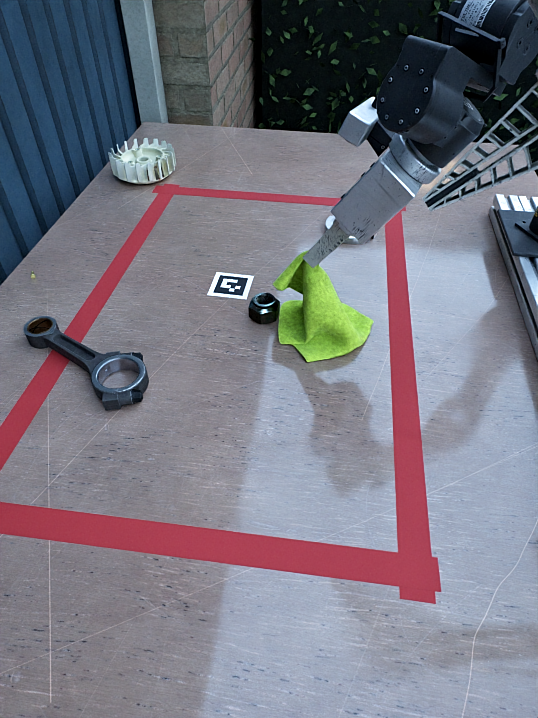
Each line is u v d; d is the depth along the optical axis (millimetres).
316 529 494
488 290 772
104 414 594
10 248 990
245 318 720
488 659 414
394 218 925
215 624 432
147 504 511
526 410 603
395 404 608
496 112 2237
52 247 848
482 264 822
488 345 684
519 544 484
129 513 504
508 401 613
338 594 450
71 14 1136
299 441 568
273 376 640
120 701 392
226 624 432
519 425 587
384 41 2099
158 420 588
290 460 550
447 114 433
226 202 964
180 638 424
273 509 509
